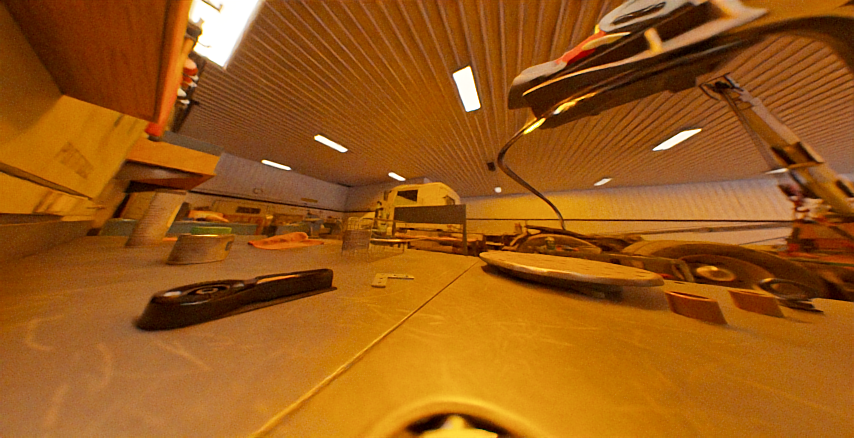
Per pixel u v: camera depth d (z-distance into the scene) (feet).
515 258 1.138
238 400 0.241
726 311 0.643
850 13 0.455
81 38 0.494
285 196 31.148
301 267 1.002
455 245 11.729
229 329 0.398
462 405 0.210
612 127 15.313
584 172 26.033
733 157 19.484
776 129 8.809
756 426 0.239
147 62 0.560
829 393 0.299
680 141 16.959
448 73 10.779
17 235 0.787
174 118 4.583
